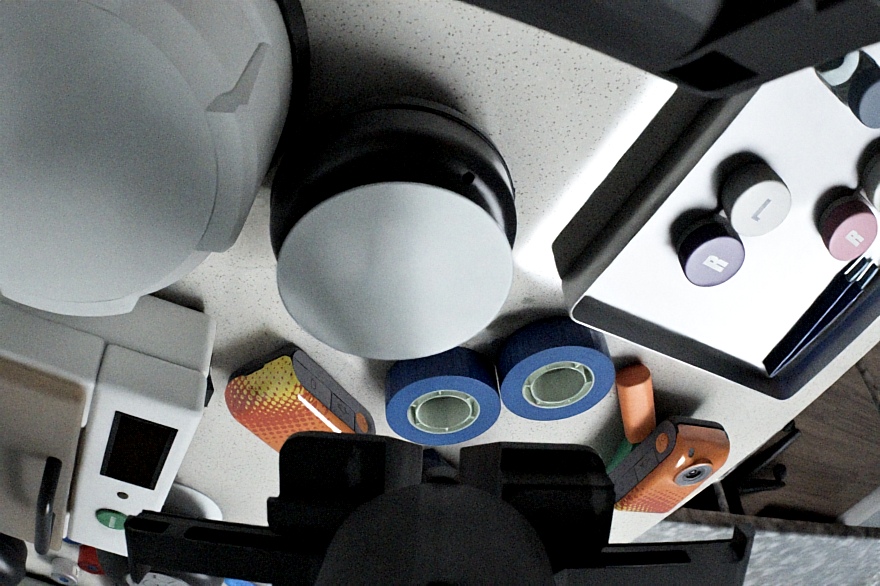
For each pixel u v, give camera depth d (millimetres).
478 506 154
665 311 337
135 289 223
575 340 329
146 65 169
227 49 184
